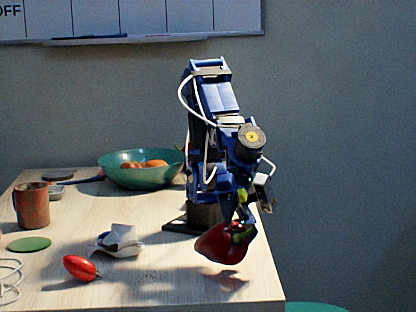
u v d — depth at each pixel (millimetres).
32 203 1789
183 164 2135
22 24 2344
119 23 2348
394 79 2413
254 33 2359
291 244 2519
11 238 1749
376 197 2491
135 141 2438
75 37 2309
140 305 1356
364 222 2508
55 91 2401
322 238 2517
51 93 2402
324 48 2389
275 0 2356
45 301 1389
